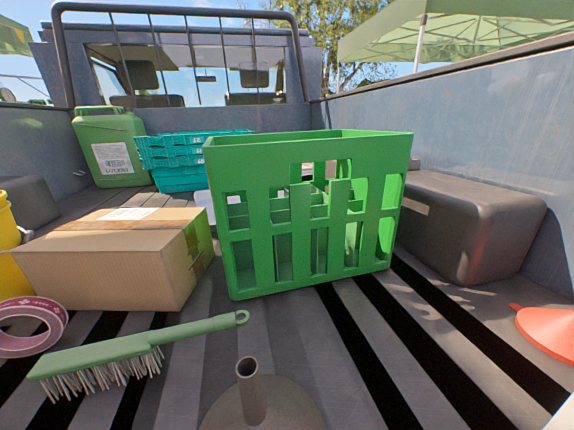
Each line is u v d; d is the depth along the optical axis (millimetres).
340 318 436
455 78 625
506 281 517
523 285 503
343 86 6716
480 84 566
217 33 1469
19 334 431
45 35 1300
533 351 365
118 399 322
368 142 411
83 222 535
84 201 1217
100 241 445
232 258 435
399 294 488
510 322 417
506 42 4305
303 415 266
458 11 2235
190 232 512
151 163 1172
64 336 423
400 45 4061
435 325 413
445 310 443
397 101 847
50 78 1377
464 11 2247
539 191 482
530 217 453
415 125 780
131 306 468
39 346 391
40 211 916
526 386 316
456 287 506
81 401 321
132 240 444
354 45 3368
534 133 477
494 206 437
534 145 480
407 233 632
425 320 424
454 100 636
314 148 390
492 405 297
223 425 247
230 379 340
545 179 470
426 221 561
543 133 464
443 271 531
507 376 329
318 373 343
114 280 440
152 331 340
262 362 362
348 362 357
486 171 578
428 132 732
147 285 441
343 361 359
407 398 308
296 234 450
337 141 396
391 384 325
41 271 441
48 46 1321
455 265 500
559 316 371
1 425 299
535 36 3957
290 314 450
